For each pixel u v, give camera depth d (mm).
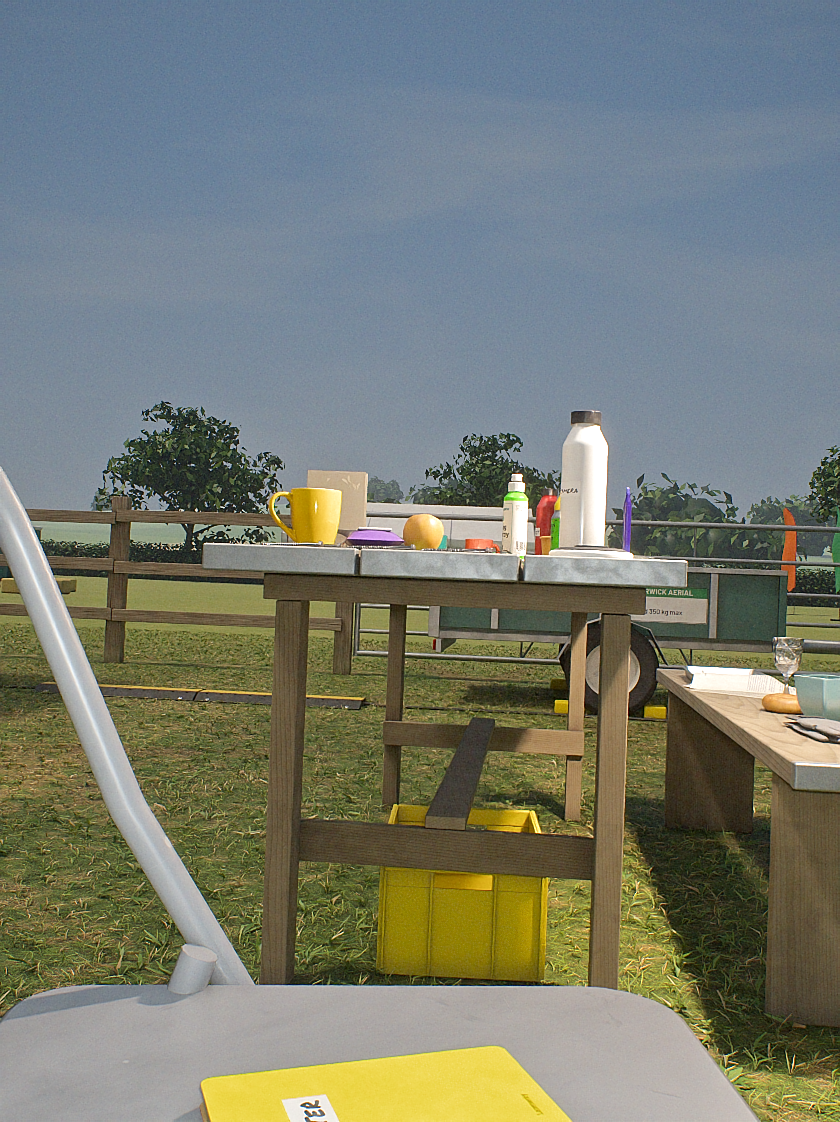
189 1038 556
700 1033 1689
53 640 631
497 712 5613
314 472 2218
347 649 7645
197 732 4635
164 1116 475
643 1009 618
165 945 1982
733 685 2754
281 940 1795
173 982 617
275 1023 578
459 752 2537
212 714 5240
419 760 4061
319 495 1807
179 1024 572
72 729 4580
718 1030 1704
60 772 3615
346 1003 609
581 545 1583
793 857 1745
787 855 1746
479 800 3410
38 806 3041
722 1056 1609
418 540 1785
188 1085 505
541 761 4232
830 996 1735
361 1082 490
